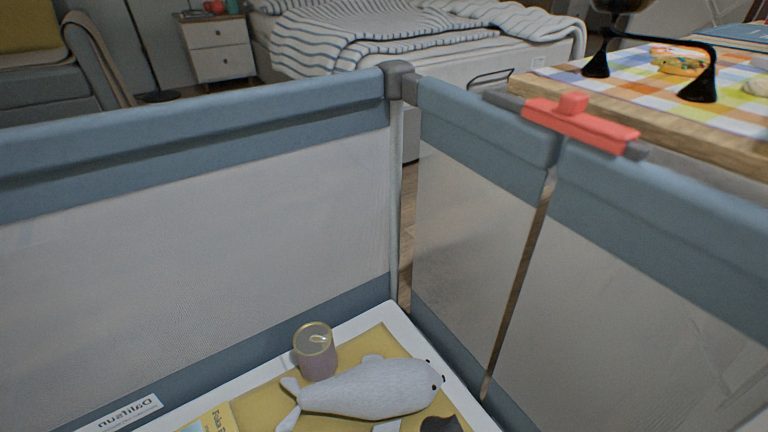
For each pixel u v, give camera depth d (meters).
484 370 0.642
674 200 0.285
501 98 0.406
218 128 0.454
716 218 0.265
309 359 0.643
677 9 2.756
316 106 0.511
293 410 0.606
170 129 0.425
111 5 2.419
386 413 0.596
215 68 2.613
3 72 1.725
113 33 2.496
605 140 0.317
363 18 2.095
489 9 2.168
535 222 1.471
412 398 0.596
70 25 1.765
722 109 0.407
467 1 2.446
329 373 0.689
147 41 2.619
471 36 1.879
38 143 0.366
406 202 1.583
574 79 0.497
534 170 0.405
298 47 1.884
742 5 2.459
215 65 2.604
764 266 0.251
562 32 1.956
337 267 0.729
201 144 0.464
